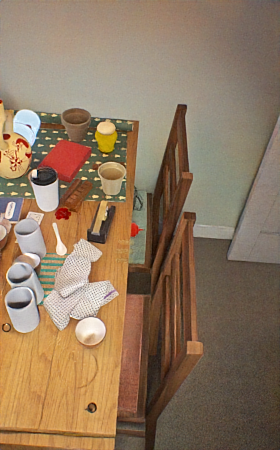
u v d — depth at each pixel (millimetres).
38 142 1537
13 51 1497
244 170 1879
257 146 1772
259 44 1435
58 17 1397
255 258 2116
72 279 1096
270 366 1766
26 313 953
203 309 1937
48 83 1589
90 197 1354
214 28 1401
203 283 2038
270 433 1583
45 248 1178
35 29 1432
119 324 1048
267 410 1640
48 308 1046
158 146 1798
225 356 1784
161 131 1736
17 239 1107
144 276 2045
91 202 1340
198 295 1988
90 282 1129
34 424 877
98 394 927
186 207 2086
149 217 1721
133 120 1673
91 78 1565
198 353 832
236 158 1828
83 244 1201
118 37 1440
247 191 1980
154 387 1675
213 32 1411
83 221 1281
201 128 1715
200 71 1522
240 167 1867
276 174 1673
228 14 1364
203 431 1573
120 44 1459
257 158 1822
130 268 1550
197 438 1555
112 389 936
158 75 1542
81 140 1551
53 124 1621
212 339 1835
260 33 1406
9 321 1036
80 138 1536
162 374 1091
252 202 1803
